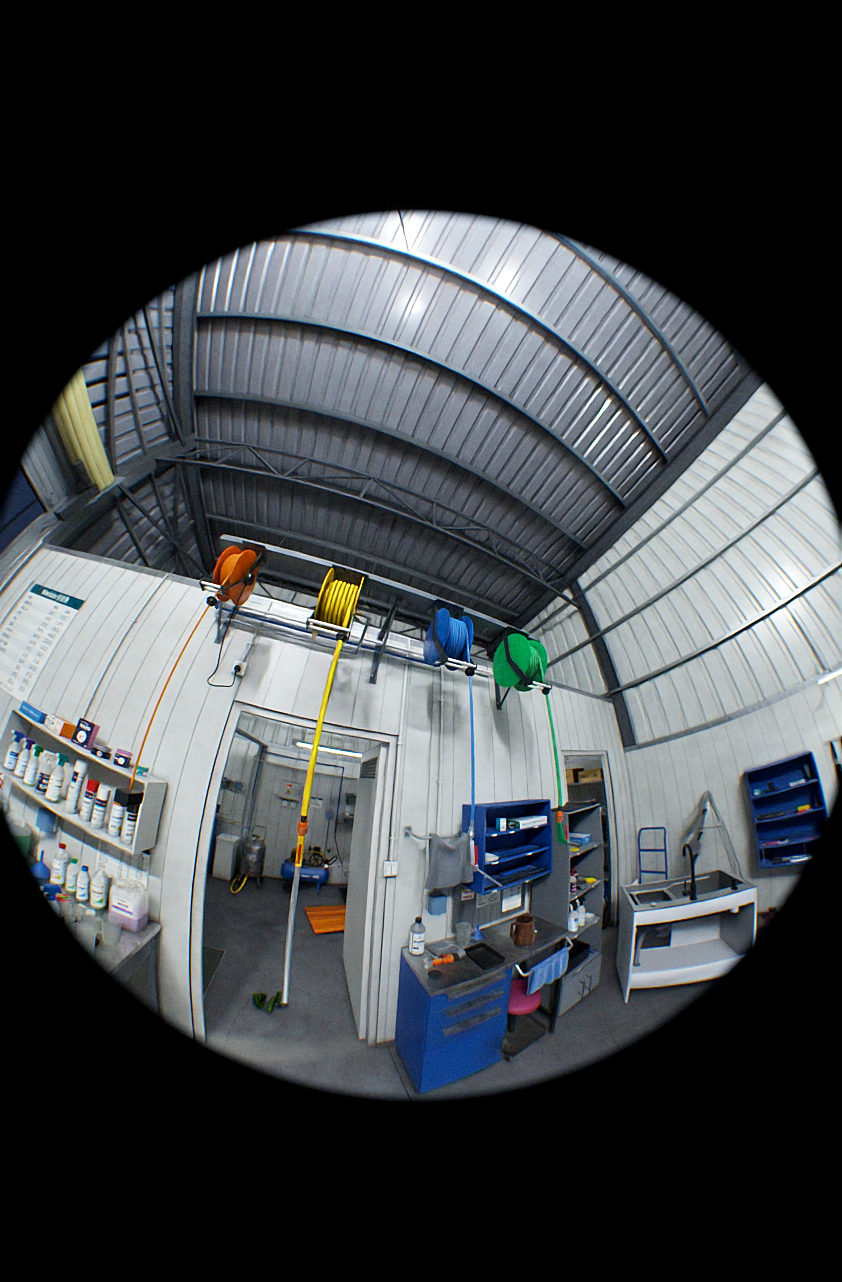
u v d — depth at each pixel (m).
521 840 1.407
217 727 1.077
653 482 2.449
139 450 1.395
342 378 1.970
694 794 1.498
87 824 0.393
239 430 2.306
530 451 2.716
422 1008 0.457
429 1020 0.397
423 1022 0.400
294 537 3.988
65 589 0.748
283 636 1.503
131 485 1.549
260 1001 0.507
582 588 4.057
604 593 3.528
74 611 0.767
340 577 1.321
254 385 1.804
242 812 2.736
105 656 0.845
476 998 0.499
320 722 0.778
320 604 1.061
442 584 4.967
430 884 0.939
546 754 1.958
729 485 1.316
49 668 0.566
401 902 1.002
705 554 1.826
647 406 1.617
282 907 1.827
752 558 1.210
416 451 2.899
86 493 0.836
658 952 0.597
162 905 0.481
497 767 1.697
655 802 1.904
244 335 1.170
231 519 3.600
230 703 1.169
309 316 1.188
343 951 1.254
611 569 3.371
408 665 1.791
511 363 1.726
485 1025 0.401
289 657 1.458
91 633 0.822
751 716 1.136
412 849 1.195
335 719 1.406
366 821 1.453
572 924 0.919
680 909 0.597
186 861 0.673
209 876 1.871
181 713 1.003
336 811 3.399
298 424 2.434
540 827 1.371
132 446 1.257
